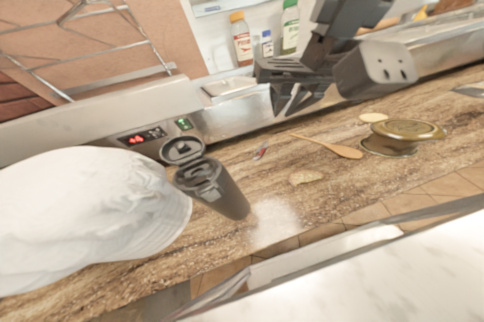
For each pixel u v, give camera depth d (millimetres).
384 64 94
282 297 169
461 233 182
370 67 92
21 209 112
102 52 460
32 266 111
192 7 461
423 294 149
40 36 417
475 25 435
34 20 394
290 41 572
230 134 423
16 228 106
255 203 295
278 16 556
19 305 233
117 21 441
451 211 437
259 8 520
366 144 350
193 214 305
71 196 128
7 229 104
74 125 281
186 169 155
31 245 113
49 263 118
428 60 445
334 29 115
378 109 495
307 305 160
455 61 492
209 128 381
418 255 174
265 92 349
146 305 743
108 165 167
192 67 599
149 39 478
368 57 93
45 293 239
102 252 153
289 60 174
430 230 190
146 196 180
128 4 423
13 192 120
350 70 102
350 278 170
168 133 352
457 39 414
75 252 133
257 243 233
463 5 702
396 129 288
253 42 597
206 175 138
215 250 238
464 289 147
